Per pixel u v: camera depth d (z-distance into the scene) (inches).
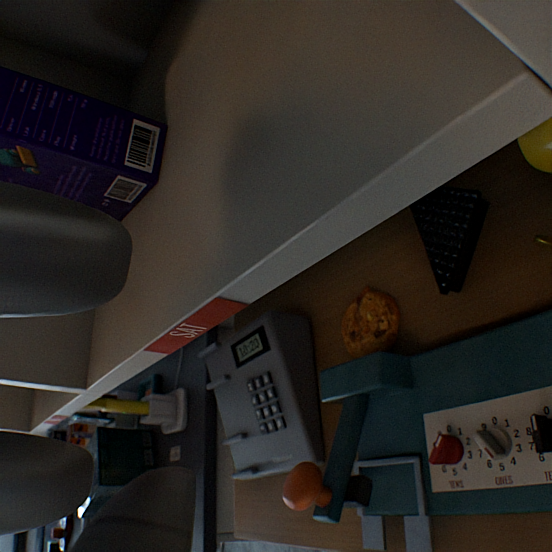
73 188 9.70
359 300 22.09
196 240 6.81
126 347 8.78
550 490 12.26
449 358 16.34
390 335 20.06
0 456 3.68
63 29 13.25
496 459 13.21
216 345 27.45
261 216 5.27
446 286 17.26
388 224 22.12
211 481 34.13
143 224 9.59
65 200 3.38
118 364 9.04
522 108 2.99
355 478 15.64
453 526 15.81
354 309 22.17
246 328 25.68
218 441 36.29
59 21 12.96
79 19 12.98
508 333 14.59
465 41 3.19
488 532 14.63
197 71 8.82
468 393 15.37
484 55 3.02
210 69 8.13
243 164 5.99
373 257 22.54
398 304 20.55
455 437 15.27
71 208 3.27
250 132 6.03
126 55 14.40
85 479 4.14
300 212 4.60
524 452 13.22
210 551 32.05
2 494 3.55
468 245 17.45
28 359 10.64
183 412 38.42
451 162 3.55
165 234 8.15
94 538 2.08
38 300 3.14
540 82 2.79
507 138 3.28
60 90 8.44
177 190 8.11
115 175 9.03
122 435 42.58
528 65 2.67
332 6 4.93
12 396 20.19
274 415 24.02
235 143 6.37
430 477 15.85
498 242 16.88
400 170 3.64
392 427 17.83
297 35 5.50
